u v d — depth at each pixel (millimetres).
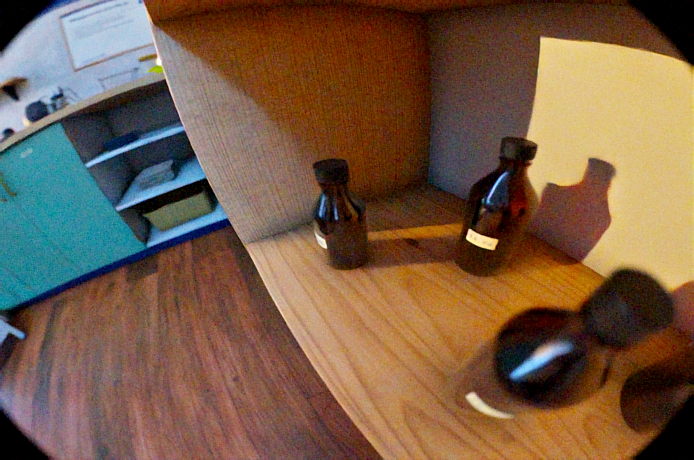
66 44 534
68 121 569
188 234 1151
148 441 373
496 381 92
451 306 248
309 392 538
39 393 402
